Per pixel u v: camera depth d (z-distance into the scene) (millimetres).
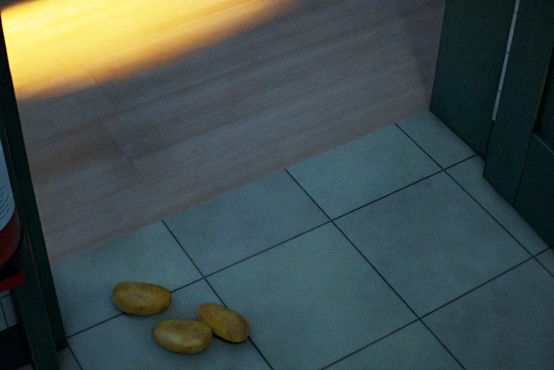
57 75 2367
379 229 2019
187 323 1764
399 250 1978
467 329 1834
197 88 2338
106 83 2347
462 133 2214
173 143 2196
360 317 1852
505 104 1961
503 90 1952
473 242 1997
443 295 1894
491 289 1906
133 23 2529
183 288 1895
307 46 2469
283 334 1820
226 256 1957
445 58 2167
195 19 2546
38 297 1595
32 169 2126
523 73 1873
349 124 2255
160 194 2079
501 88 2030
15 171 1462
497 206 2073
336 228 2019
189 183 2105
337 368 1766
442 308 1871
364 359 1782
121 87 2336
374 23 2550
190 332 1751
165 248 1969
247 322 1790
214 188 2095
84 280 1902
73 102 2293
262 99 2313
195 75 2374
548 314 1861
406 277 1926
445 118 2252
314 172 2137
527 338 1819
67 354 1773
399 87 2358
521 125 1935
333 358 1782
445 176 2137
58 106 2282
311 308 1866
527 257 1969
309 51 2454
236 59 2424
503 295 1896
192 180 2112
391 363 1776
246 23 2537
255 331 1824
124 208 2047
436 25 2553
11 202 1303
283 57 2434
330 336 1819
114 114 2264
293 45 2471
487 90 2075
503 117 1983
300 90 2341
